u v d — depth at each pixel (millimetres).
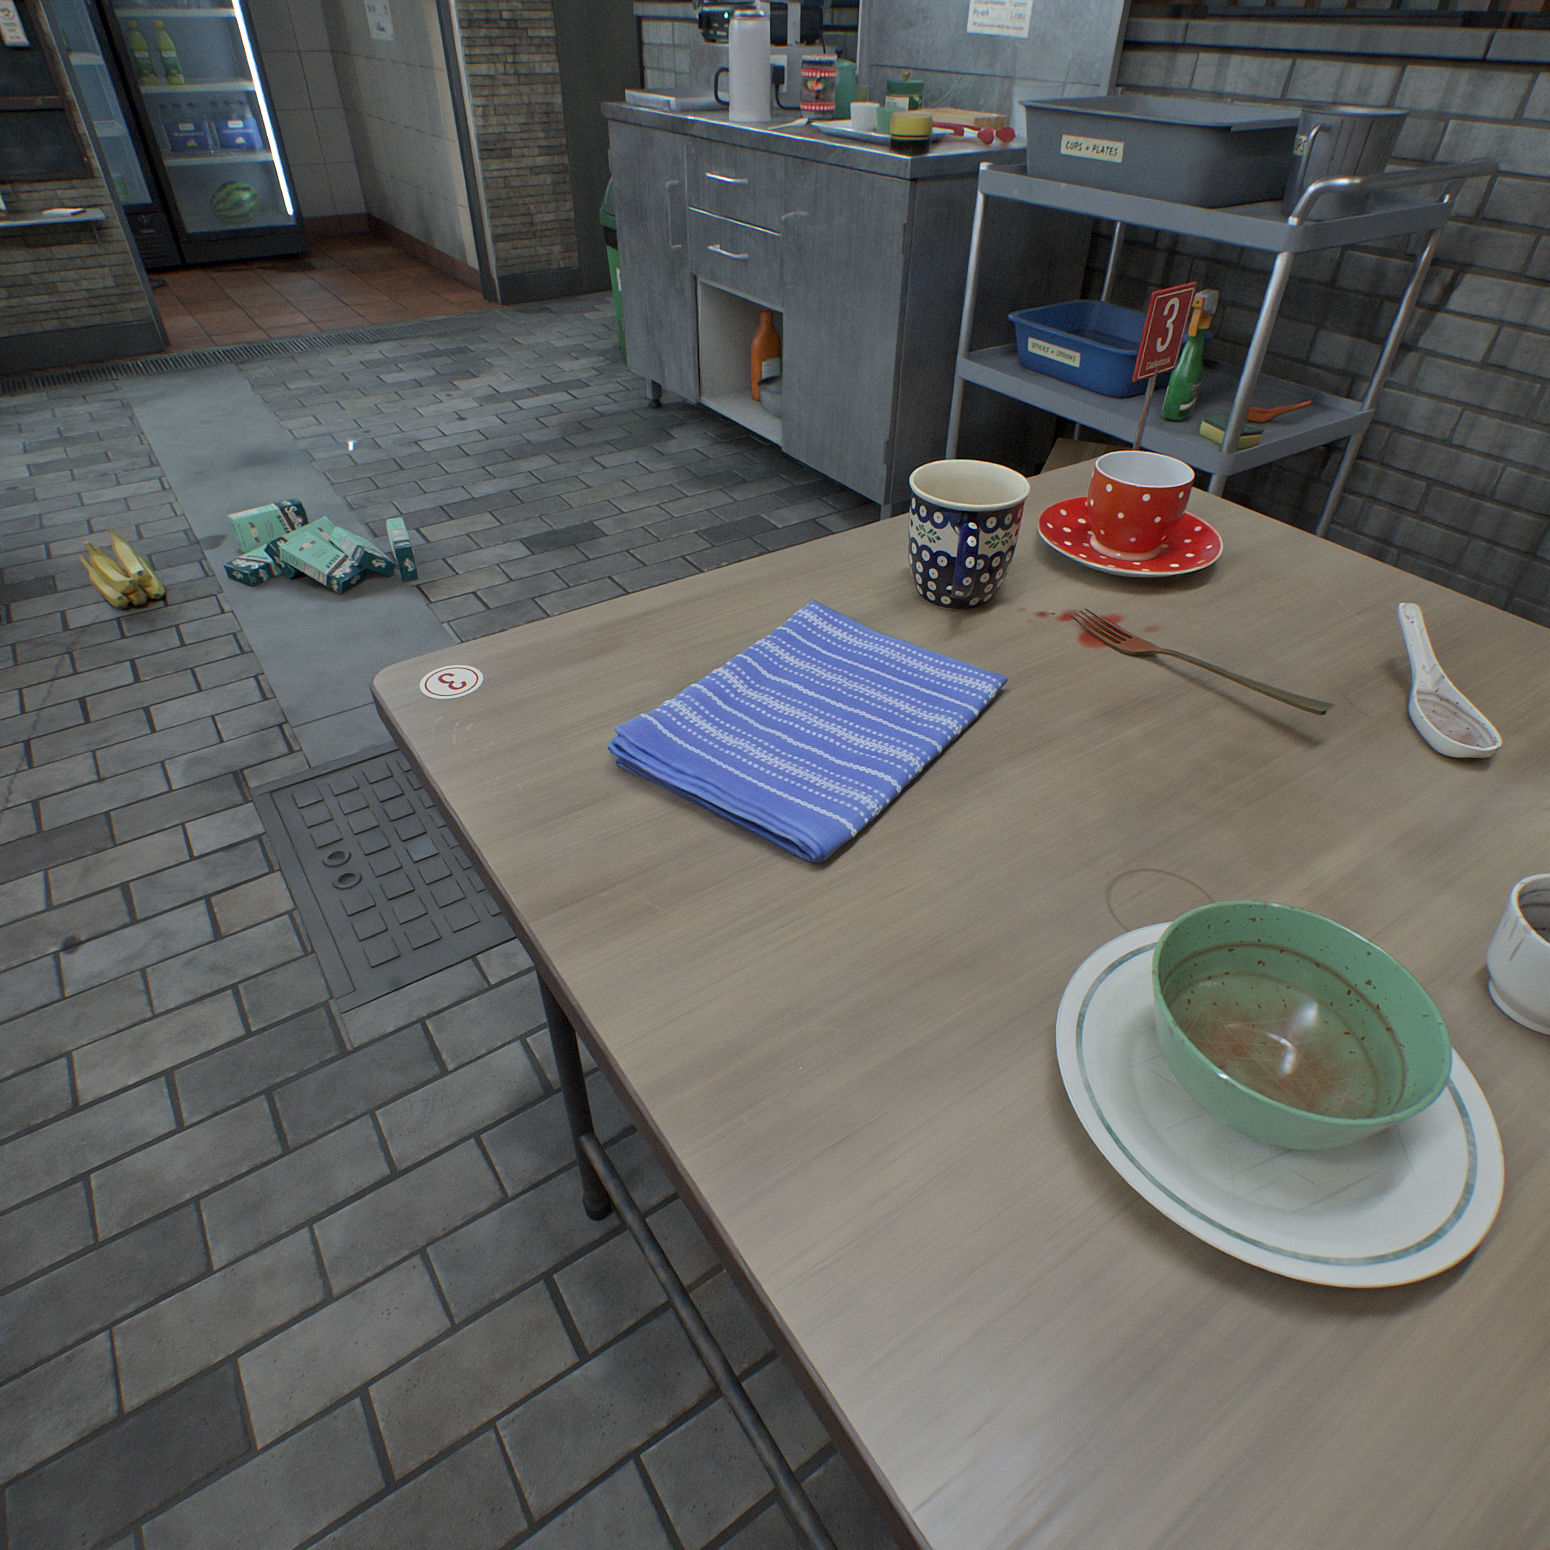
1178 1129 424
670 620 769
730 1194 403
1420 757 642
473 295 4620
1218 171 1652
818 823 555
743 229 2537
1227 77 2045
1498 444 1871
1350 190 1417
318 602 2306
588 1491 952
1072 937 515
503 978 1442
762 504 2781
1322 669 725
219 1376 1023
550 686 694
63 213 3388
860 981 491
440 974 1445
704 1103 436
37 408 3330
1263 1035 455
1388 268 1922
